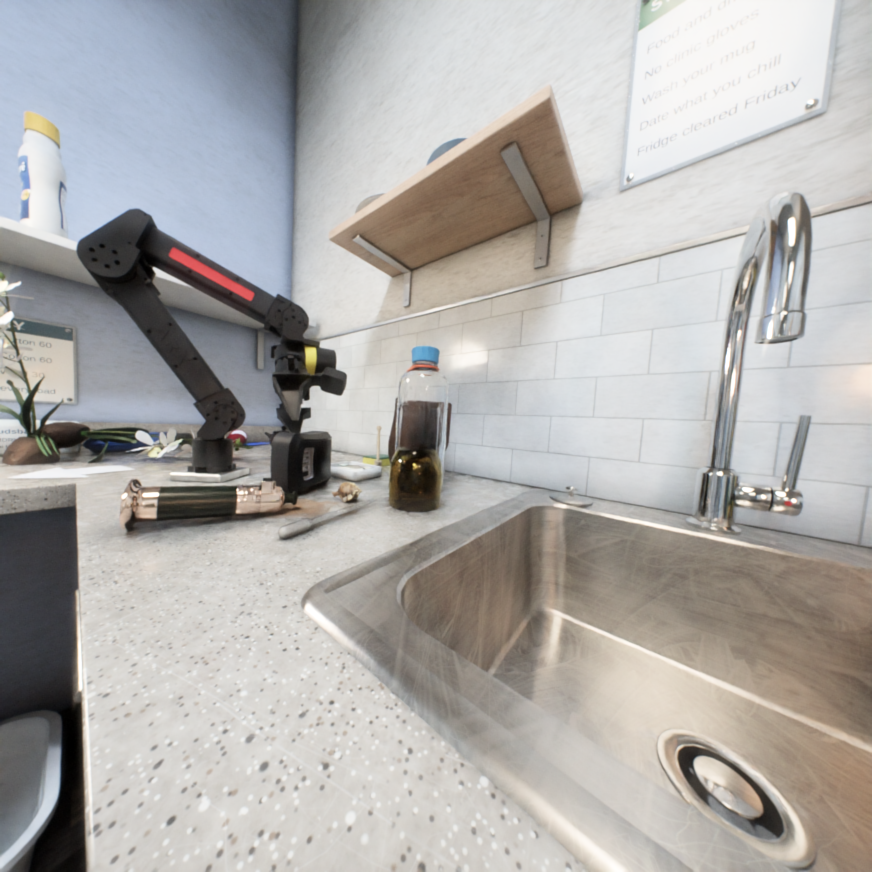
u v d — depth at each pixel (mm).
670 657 372
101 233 408
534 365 600
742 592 336
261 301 527
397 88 849
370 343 930
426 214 598
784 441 390
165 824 85
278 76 1169
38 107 744
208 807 89
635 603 398
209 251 1042
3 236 608
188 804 90
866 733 280
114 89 839
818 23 370
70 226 798
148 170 906
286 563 238
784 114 388
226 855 80
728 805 227
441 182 517
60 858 647
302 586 207
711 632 350
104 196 841
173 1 918
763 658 323
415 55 804
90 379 849
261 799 92
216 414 496
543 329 588
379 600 192
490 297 659
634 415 494
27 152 607
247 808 89
